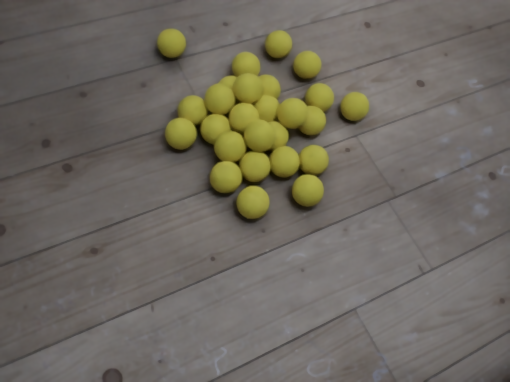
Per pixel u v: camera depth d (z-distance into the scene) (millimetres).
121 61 1185
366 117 1223
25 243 956
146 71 1183
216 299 964
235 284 983
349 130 1197
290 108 1076
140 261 974
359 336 974
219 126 1071
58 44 1179
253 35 1287
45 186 1014
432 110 1266
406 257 1068
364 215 1098
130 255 977
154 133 1110
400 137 1211
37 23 1197
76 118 1096
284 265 1017
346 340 967
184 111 1085
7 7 1205
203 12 1297
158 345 909
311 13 1356
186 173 1077
